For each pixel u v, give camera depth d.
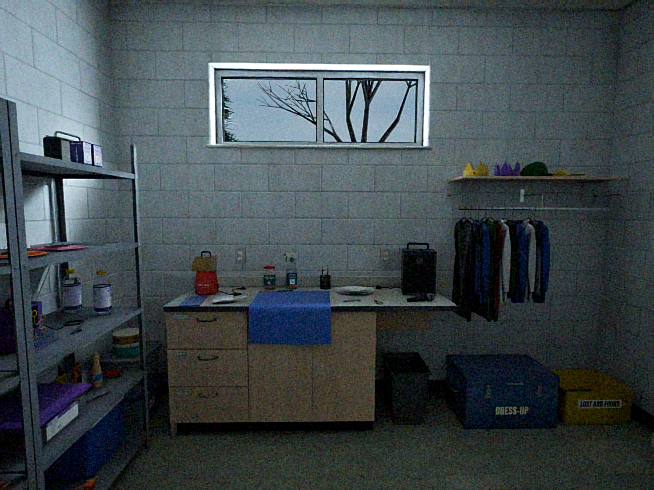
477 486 2.023
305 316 2.334
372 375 2.426
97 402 1.887
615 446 2.371
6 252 1.574
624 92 2.779
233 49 2.775
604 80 2.857
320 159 2.868
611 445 2.381
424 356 3.041
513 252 2.522
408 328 2.942
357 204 2.908
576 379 2.926
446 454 2.287
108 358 2.458
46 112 2.101
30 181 1.986
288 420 2.444
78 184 2.383
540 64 2.835
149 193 2.864
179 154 2.841
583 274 3.003
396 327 2.939
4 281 1.822
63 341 1.647
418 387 2.549
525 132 2.882
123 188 2.857
